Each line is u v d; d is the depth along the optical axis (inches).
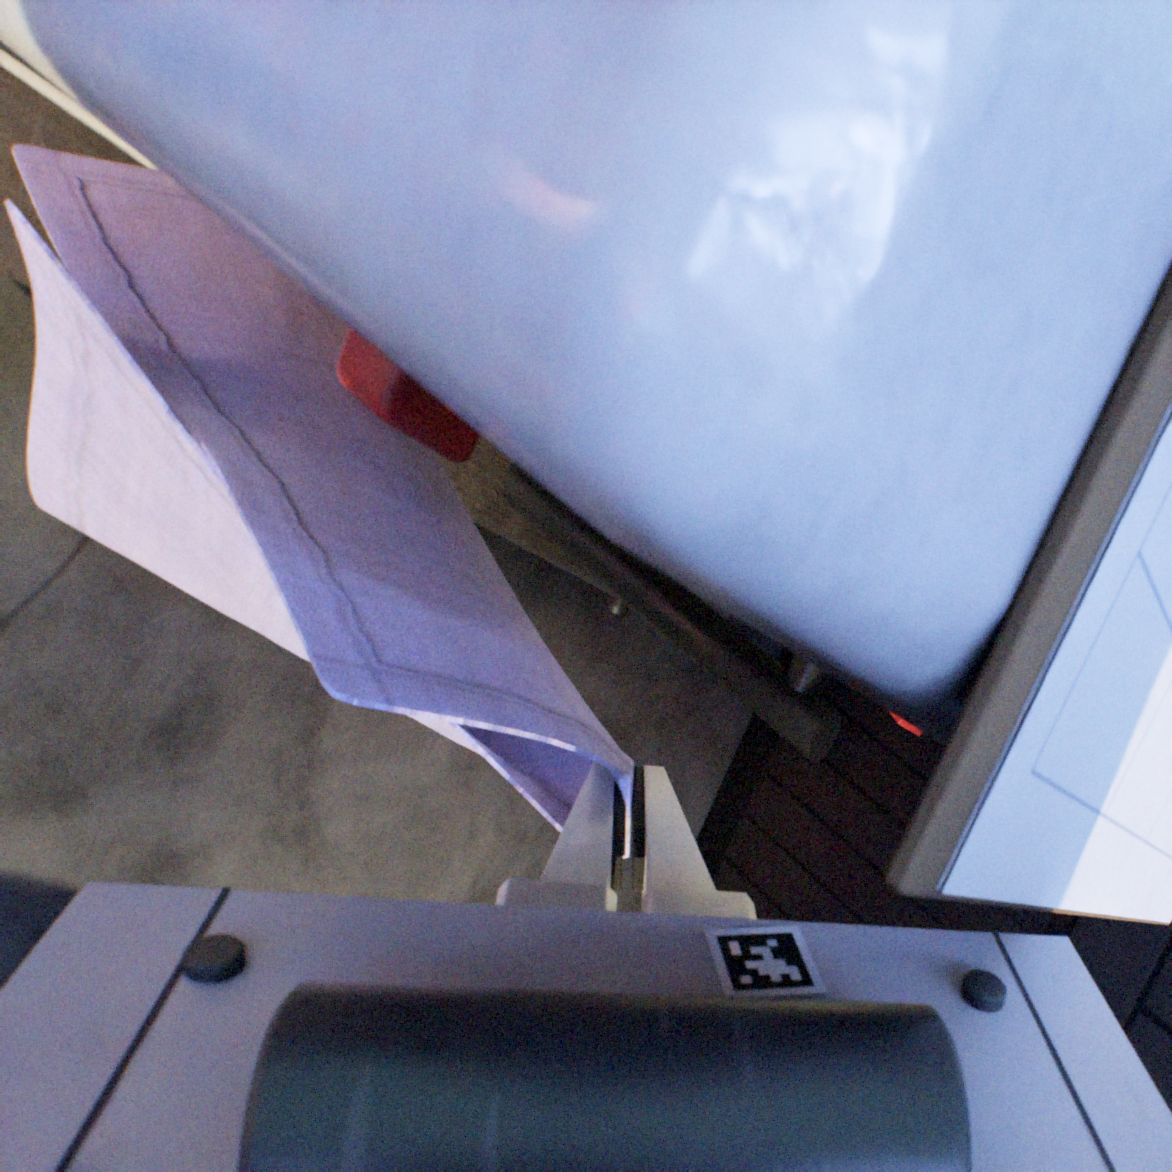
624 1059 3.69
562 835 6.66
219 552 8.52
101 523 9.38
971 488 3.29
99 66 3.45
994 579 3.76
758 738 104.91
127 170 10.41
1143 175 3.29
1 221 17.78
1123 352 3.79
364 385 6.33
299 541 6.92
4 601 48.00
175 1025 4.08
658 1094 3.65
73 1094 3.71
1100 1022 5.25
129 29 3.23
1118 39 2.81
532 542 30.48
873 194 2.36
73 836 55.40
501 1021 3.69
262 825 64.57
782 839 102.99
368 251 2.76
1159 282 3.77
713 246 2.26
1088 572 4.19
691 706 96.20
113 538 9.55
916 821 4.10
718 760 104.17
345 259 2.86
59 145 17.95
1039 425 3.49
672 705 93.73
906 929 5.64
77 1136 3.56
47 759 52.60
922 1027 4.11
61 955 4.28
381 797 71.24
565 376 2.42
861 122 2.27
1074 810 5.69
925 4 2.26
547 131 2.33
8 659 49.19
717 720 100.78
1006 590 3.90
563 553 31.66
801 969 5.13
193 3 3.02
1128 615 4.83
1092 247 3.22
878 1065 3.91
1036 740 4.54
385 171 2.64
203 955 4.32
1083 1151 4.43
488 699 6.83
